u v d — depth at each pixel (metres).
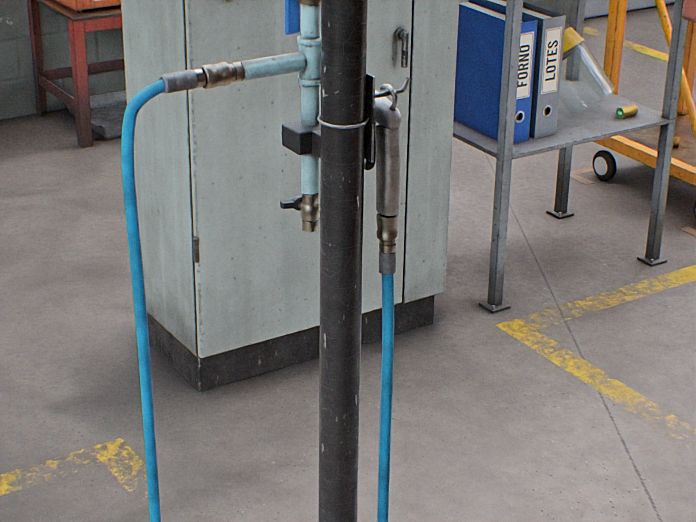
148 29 3.023
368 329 3.473
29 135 4.845
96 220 4.172
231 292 3.160
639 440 3.089
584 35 6.128
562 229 4.161
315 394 3.251
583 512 2.836
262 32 2.952
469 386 3.296
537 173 4.582
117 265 3.884
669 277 3.863
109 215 4.208
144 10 3.018
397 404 3.215
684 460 3.018
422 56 3.210
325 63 1.487
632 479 2.948
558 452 3.039
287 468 2.966
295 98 3.060
